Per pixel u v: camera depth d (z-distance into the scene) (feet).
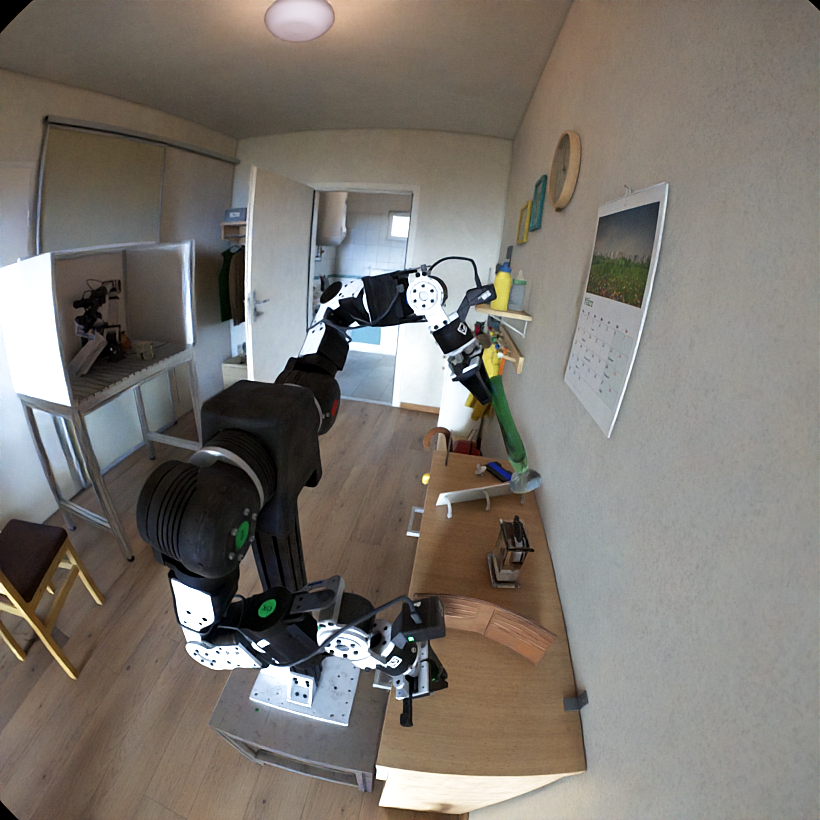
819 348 0.526
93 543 4.524
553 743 1.169
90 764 1.527
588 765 1.026
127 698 2.544
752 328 0.803
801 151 0.431
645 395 1.497
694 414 1.106
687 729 0.638
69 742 1.601
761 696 0.445
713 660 0.687
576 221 2.715
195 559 0.846
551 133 3.654
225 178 8.538
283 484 1.291
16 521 2.751
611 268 1.917
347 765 1.775
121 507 5.521
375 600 4.937
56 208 3.549
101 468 6.113
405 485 7.732
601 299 2.062
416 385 11.168
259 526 1.332
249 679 2.274
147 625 3.617
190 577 0.967
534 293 4.282
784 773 0.241
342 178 8.779
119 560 4.434
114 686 2.598
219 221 8.990
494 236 9.067
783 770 0.249
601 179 2.107
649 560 1.224
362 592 5.042
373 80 5.177
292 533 1.673
